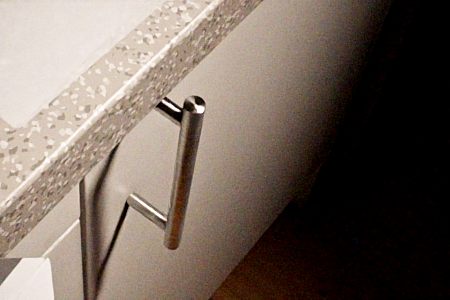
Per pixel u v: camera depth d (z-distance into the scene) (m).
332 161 1.373
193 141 0.490
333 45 0.865
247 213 1.007
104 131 0.379
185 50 0.404
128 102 0.382
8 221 0.348
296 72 0.800
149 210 0.595
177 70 0.411
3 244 0.357
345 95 1.096
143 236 0.692
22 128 0.357
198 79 0.578
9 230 0.354
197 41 0.410
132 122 0.401
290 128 0.927
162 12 0.396
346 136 1.307
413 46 1.353
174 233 0.586
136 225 0.657
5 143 0.352
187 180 0.527
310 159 1.159
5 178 0.344
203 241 0.894
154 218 0.593
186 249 0.850
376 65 1.161
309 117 0.980
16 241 0.367
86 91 0.369
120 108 0.379
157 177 0.630
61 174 0.366
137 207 0.597
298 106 0.895
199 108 0.468
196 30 0.400
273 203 1.117
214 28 0.419
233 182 0.849
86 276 0.630
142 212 0.597
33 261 0.108
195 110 0.467
